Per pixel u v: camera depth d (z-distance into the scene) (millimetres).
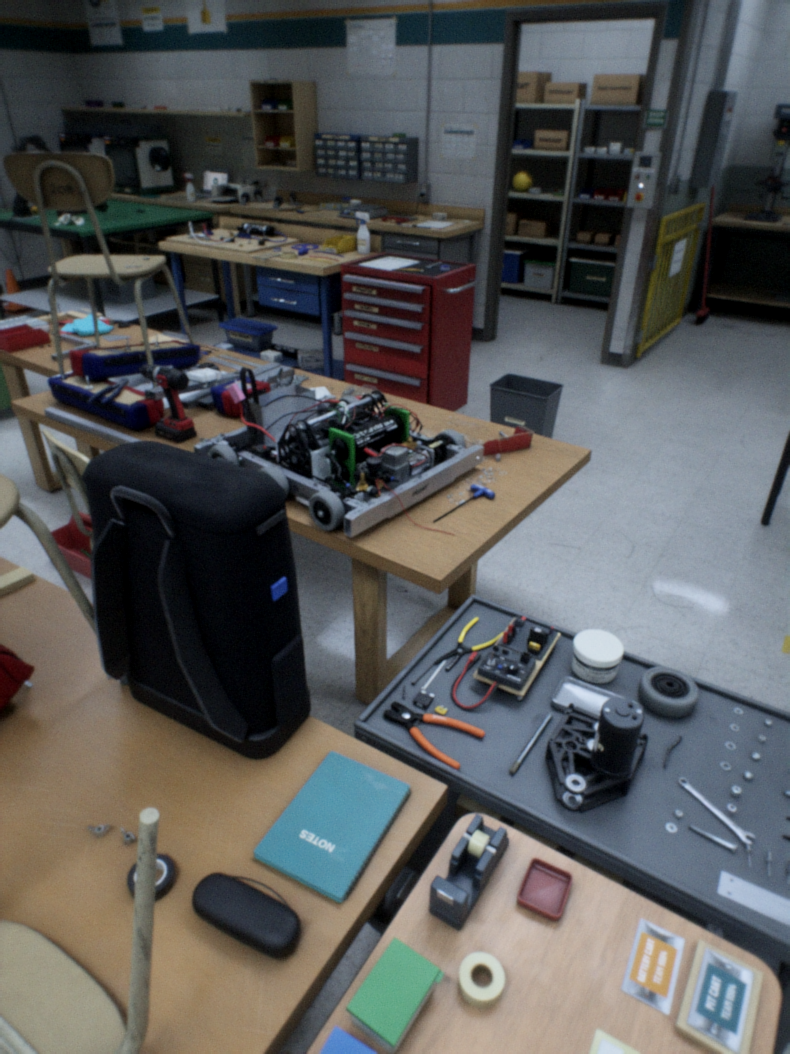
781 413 4485
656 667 1325
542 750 1199
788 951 923
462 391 4109
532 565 2980
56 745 1188
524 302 6860
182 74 6188
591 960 884
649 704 1273
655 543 3142
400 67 5141
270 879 990
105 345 3098
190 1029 830
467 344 3989
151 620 1122
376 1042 801
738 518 3341
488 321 5631
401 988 819
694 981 853
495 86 4848
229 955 902
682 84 4334
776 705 2305
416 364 3762
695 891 976
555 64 6330
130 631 1170
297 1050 1452
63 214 5386
